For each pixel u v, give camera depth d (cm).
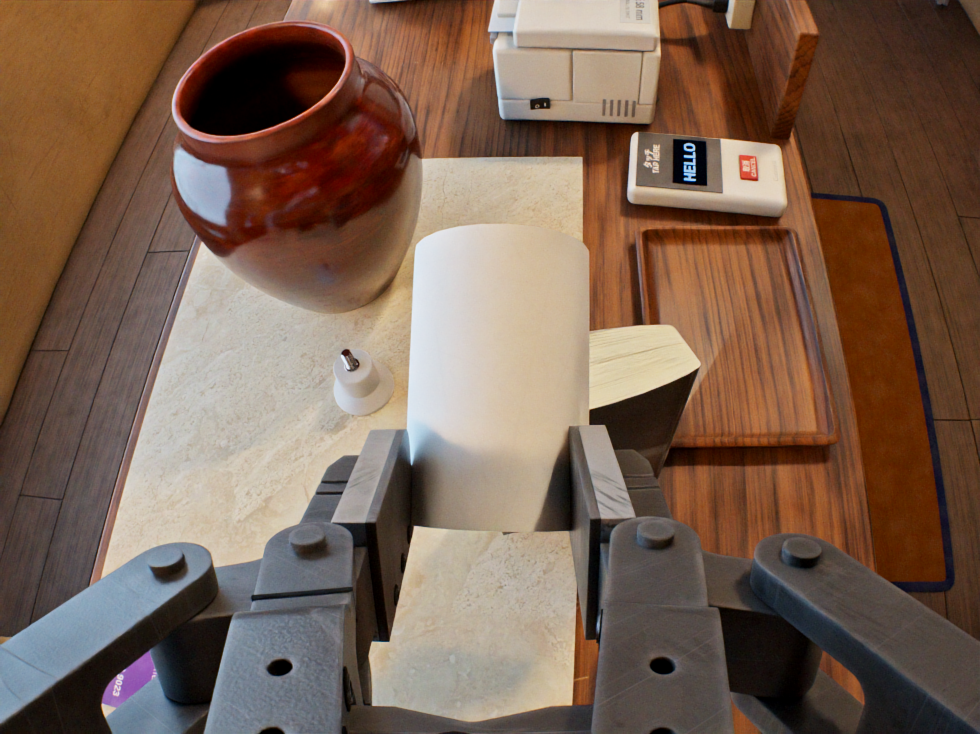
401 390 54.7
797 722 8.2
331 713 5.8
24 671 6.7
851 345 149.1
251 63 48.0
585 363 14.2
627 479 11.8
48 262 178.9
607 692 5.9
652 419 36.7
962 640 6.6
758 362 52.2
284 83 53.2
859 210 166.9
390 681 44.4
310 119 40.5
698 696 5.8
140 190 196.9
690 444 48.7
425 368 13.8
